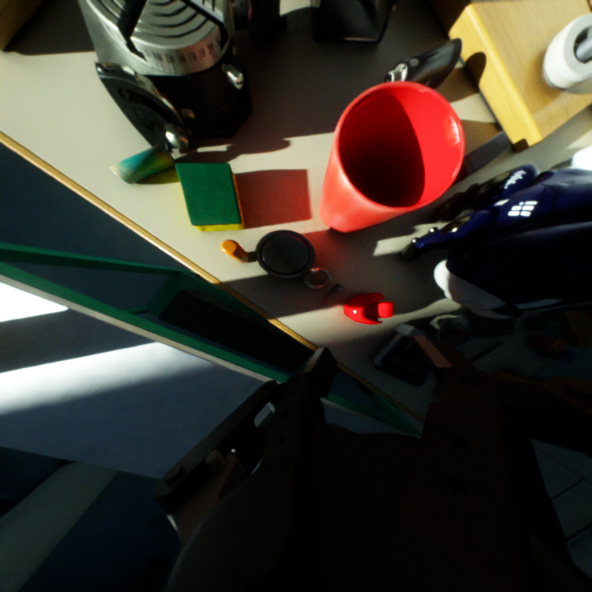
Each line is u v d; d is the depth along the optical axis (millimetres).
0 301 185
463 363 61
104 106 158
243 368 255
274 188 191
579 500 611
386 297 241
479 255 132
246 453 64
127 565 1344
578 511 598
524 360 306
